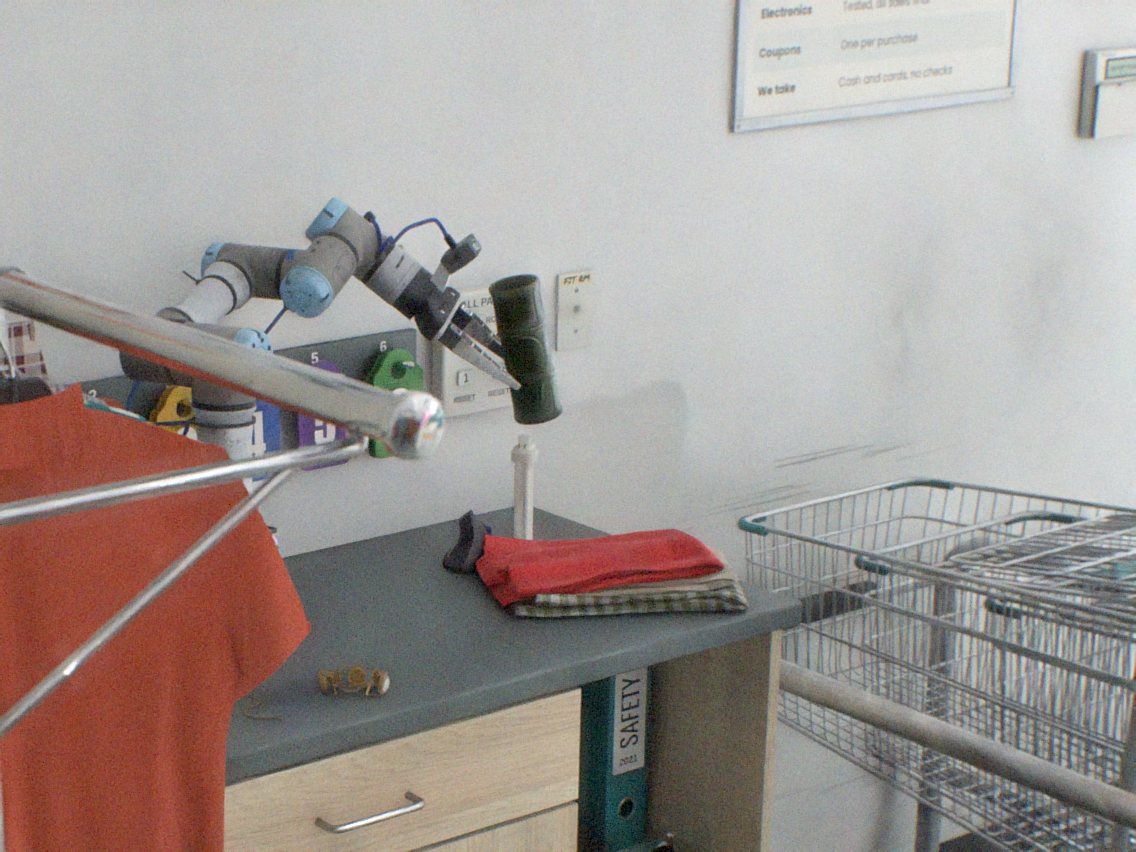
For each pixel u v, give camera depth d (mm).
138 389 3138
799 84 3685
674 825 3406
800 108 3699
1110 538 3407
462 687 2872
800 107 3699
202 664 2128
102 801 2107
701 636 3060
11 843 2060
